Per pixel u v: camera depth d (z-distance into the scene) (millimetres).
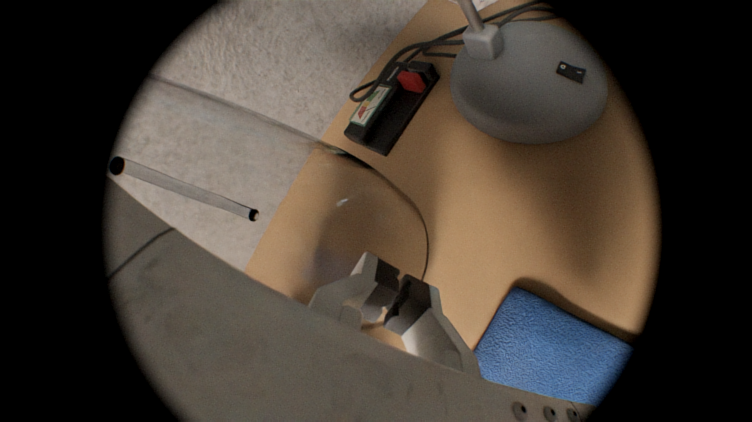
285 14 213
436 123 244
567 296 153
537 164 186
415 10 313
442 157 231
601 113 157
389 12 290
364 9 266
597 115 156
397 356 52
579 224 160
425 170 237
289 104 279
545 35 176
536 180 184
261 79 240
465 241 202
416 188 237
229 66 209
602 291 140
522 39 185
